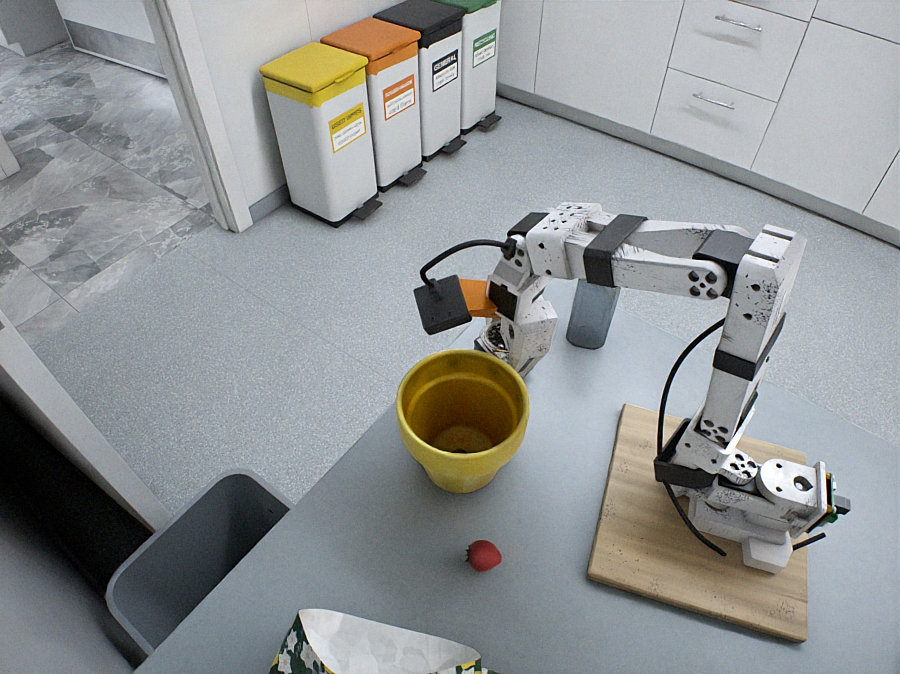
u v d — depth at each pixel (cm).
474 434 52.5
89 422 81.7
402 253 205.5
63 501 141.8
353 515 48.3
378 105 201.4
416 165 236.9
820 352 177.5
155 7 152.8
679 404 55.9
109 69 308.5
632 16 215.9
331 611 40.7
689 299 192.2
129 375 168.8
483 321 62.8
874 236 216.9
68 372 169.1
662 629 42.4
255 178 208.0
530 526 47.8
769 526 44.2
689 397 56.5
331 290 193.0
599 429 54.0
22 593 69.9
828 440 53.2
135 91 289.5
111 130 263.2
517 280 41.5
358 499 49.2
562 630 42.4
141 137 258.4
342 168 200.6
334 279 196.5
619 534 46.3
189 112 177.9
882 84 179.0
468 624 42.6
